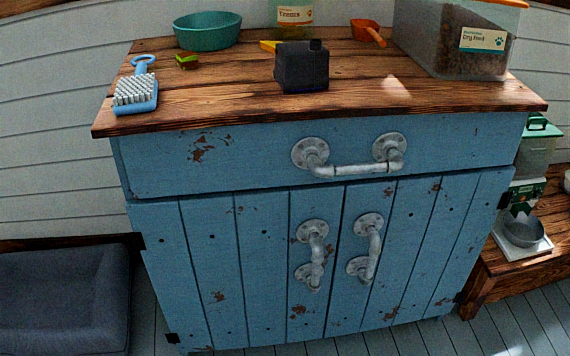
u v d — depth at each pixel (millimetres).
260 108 631
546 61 1149
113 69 981
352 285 948
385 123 681
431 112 662
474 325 1173
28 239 1270
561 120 1320
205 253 806
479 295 1100
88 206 1234
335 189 754
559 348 1051
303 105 640
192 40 817
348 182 762
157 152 648
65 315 1123
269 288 905
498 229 1136
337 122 666
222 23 920
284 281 897
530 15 1038
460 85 727
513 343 1098
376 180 767
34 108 997
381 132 691
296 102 648
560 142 1390
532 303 1218
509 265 1034
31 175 1125
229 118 615
